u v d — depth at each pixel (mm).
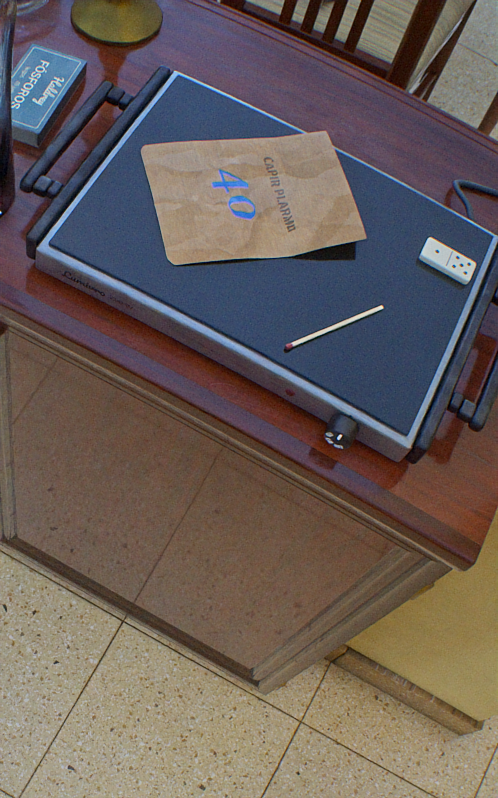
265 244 753
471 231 774
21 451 1117
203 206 755
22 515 1333
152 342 771
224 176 768
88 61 867
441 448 755
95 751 1475
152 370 762
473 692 1342
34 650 1519
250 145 786
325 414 734
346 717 1507
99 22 867
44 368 892
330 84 876
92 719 1490
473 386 775
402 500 739
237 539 1001
